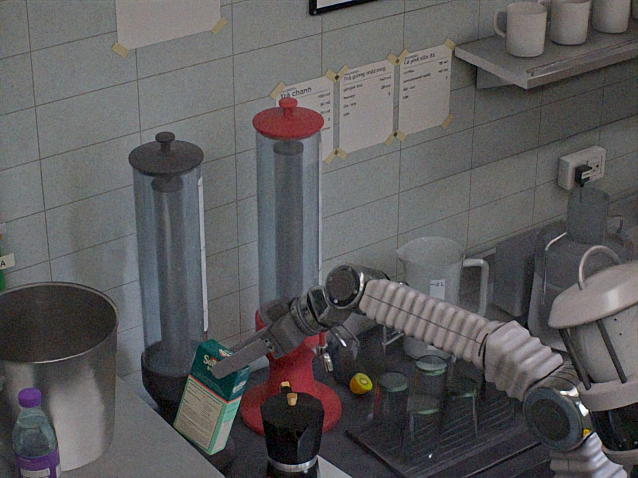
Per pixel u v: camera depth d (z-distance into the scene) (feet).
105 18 8.073
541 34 9.522
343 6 9.002
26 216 8.280
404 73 9.580
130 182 8.623
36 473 6.714
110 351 7.115
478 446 9.028
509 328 6.793
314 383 9.560
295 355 8.973
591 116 10.893
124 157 8.526
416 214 10.180
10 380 6.915
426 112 9.841
